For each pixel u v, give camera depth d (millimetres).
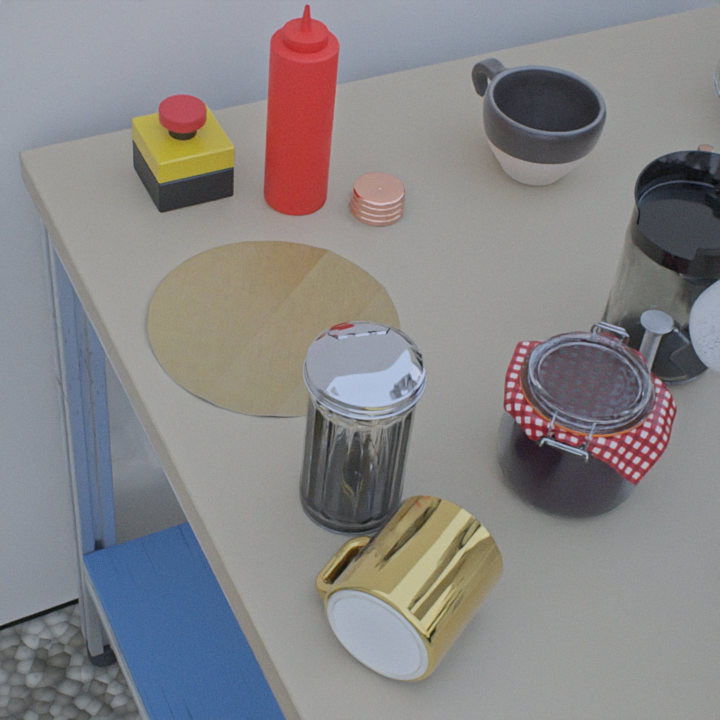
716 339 877
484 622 941
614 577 975
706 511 1023
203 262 1163
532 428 952
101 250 1168
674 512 1020
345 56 1425
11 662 1777
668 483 1039
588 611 954
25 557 1730
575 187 1277
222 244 1185
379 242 1202
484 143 1312
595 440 939
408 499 924
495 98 1264
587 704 903
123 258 1163
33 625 1818
